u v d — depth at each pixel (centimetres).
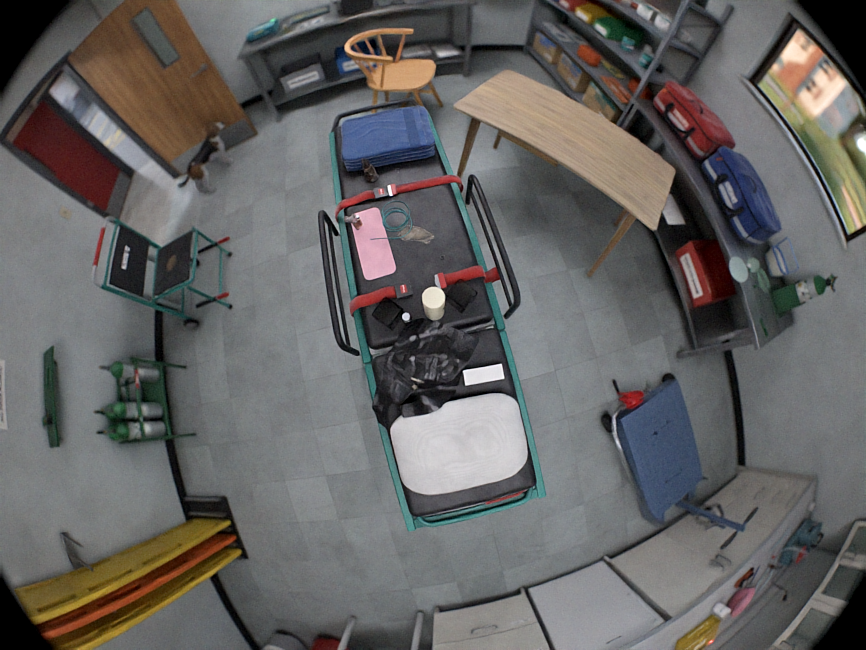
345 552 157.7
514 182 201.5
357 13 139.0
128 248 119.0
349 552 157.7
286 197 205.2
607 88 162.7
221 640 106.6
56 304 81.2
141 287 130.9
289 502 164.5
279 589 150.4
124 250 115.4
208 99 157.1
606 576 127.6
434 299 92.3
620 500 158.4
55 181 64.4
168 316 190.9
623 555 138.7
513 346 179.8
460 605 148.2
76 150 118.7
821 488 56.8
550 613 113.9
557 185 200.8
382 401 103.6
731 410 164.1
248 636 134.4
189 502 161.7
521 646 92.4
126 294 117.9
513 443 91.5
